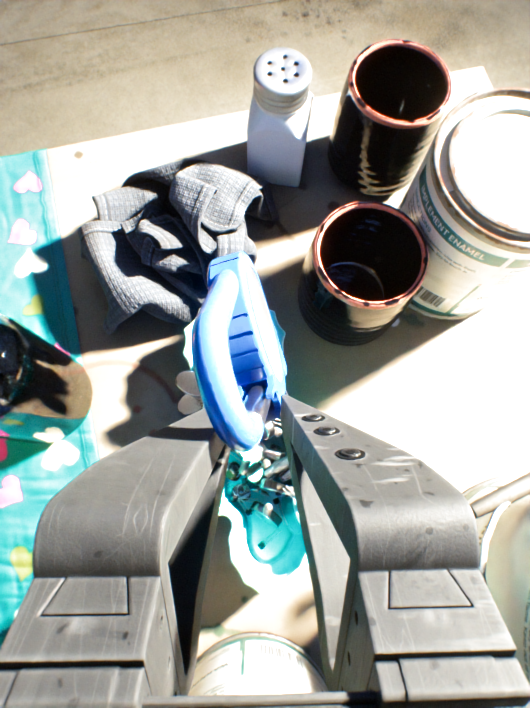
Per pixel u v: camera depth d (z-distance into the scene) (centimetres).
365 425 34.9
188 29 133.8
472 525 7.0
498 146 26.8
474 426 35.2
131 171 39.2
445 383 35.9
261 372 14.3
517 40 137.6
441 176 26.4
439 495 7.4
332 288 27.8
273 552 31.9
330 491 8.4
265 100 31.2
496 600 22.7
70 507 7.1
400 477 8.1
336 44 134.6
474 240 26.3
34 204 38.0
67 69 129.0
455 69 134.2
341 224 31.1
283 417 14.1
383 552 6.9
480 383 36.0
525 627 20.0
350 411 35.1
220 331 10.2
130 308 32.1
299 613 31.8
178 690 8.5
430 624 6.3
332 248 34.5
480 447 34.9
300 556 29.5
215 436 11.1
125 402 34.7
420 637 6.1
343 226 31.5
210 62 131.4
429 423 35.2
